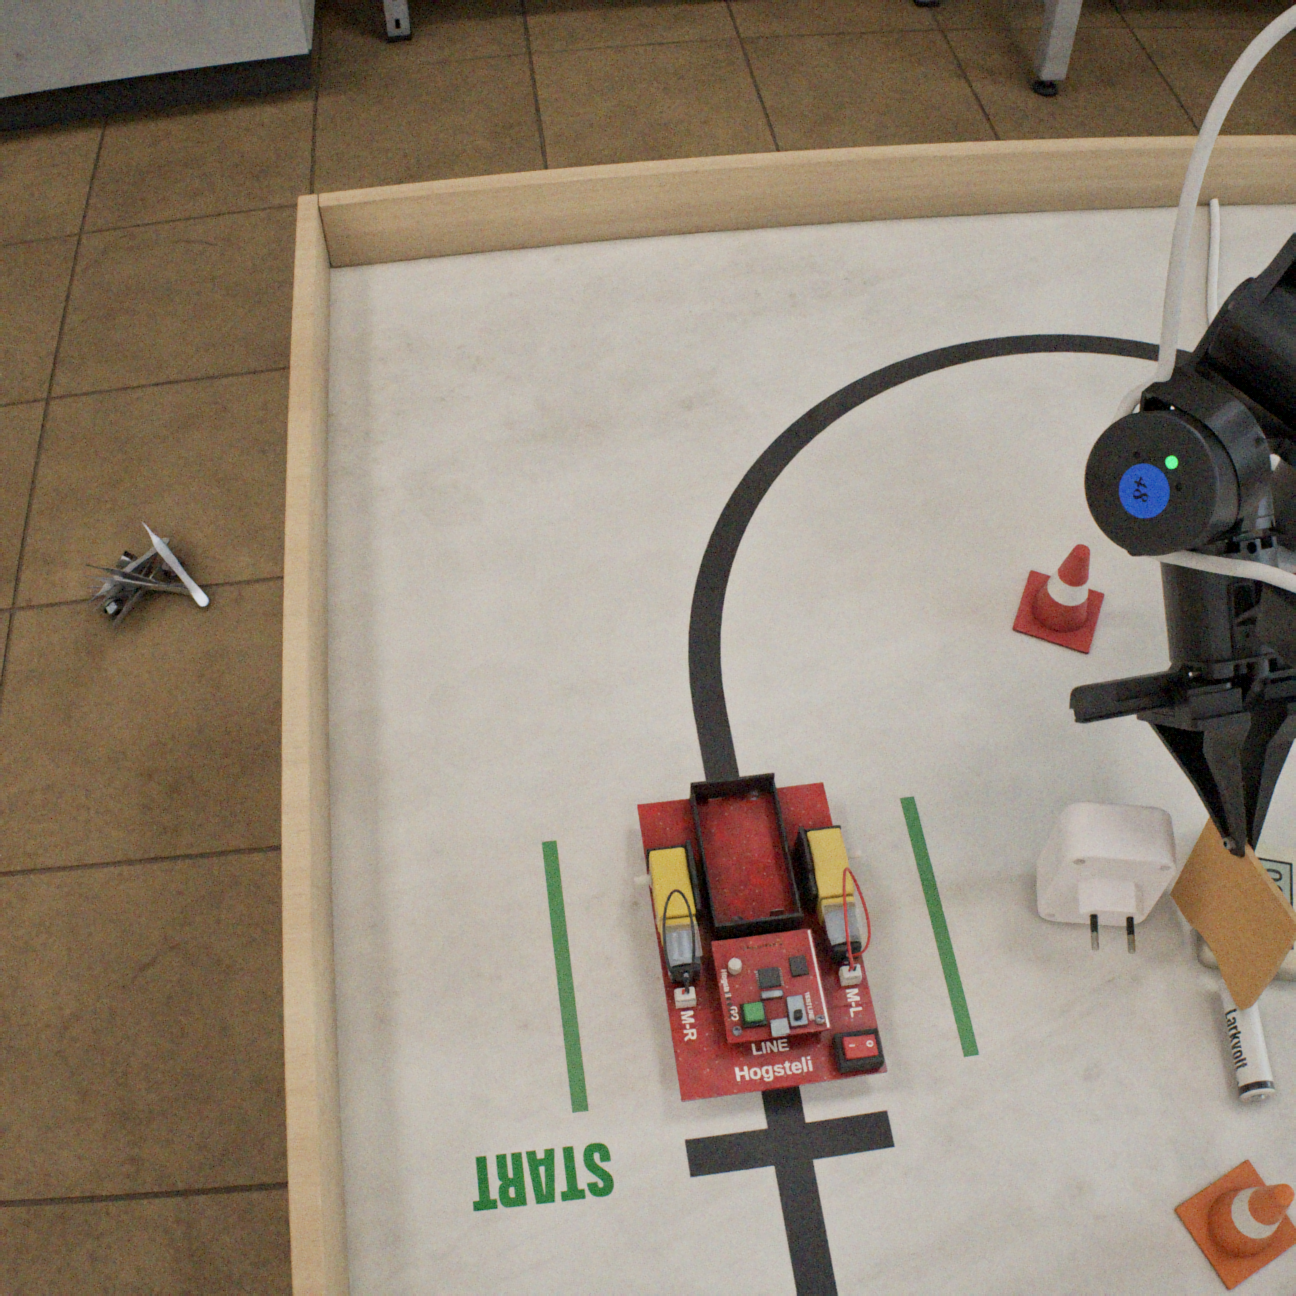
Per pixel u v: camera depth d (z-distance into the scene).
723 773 0.794
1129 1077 0.691
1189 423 0.584
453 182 1.002
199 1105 1.218
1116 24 2.224
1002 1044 0.703
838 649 0.842
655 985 0.723
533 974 0.726
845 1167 0.668
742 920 0.703
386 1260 0.642
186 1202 1.167
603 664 0.836
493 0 2.243
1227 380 0.639
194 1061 1.242
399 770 0.795
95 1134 1.199
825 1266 0.640
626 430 0.942
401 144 2.010
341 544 0.888
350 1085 0.691
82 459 1.660
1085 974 0.723
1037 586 0.865
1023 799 0.784
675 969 0.686
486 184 1.000
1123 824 0.688
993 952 0.732
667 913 0.700
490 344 0.990
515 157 1.987
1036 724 0.811
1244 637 0.638
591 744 0.805
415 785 0.790
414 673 0.832
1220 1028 0.704
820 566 0.877
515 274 1.032
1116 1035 0.704
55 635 1.512
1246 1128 0.673
